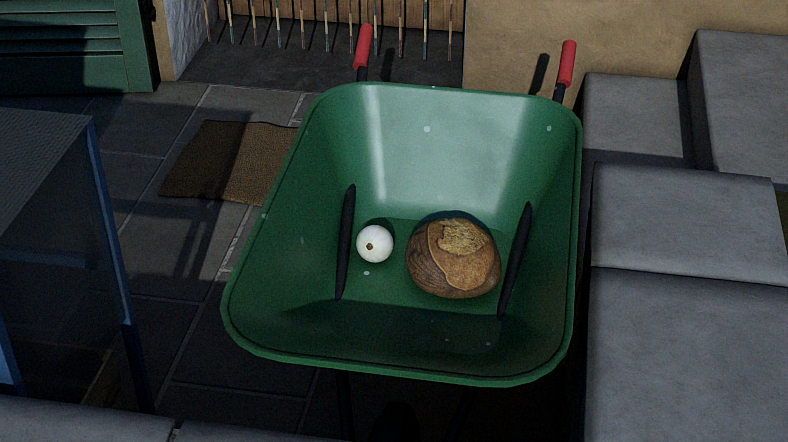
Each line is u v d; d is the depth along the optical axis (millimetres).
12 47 3218
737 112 2593
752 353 1620
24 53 3247
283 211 1943
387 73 3443
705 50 2854
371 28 2516
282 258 1903
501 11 3045
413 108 2244
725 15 2930
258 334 1685
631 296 1727
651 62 3059
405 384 2314
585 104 2957
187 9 3431
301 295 1949
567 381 2256
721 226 1880
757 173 2379
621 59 3071
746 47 2868
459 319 1999
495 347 1932
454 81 3400
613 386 1565
